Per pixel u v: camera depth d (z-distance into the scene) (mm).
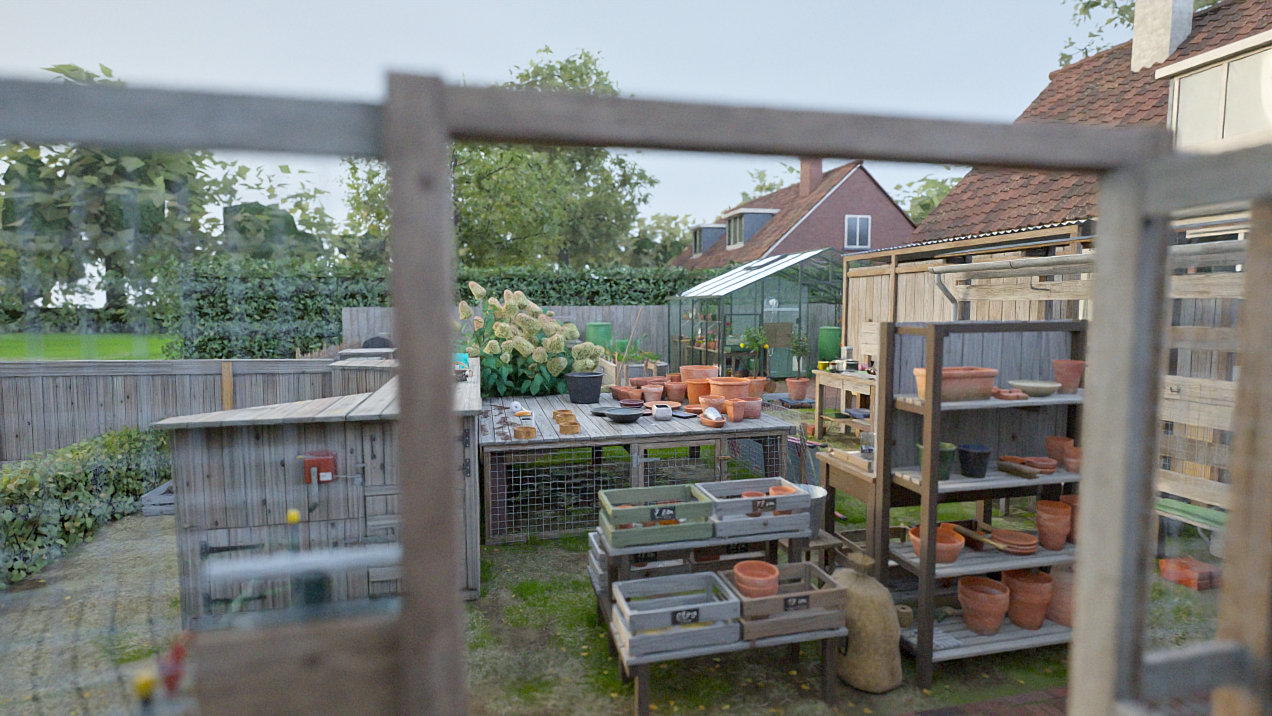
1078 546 1055
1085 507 983
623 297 15340
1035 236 5396
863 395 7509
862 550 3157
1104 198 941
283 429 3122
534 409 5404
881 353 2814
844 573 2785
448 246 727
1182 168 838
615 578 2826
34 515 3862
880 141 841
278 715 770
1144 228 894
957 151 869
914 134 852
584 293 14910
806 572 2738
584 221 28627
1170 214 866
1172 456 3791
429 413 737
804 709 2481
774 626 2439
